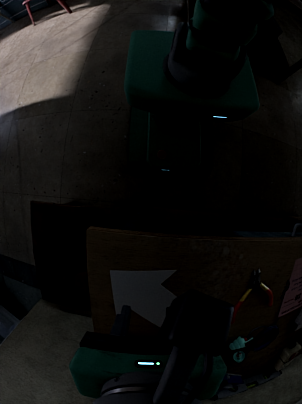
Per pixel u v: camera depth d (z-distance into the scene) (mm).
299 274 231
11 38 714
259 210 1016
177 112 382
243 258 220
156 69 314
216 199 999
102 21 792
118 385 53
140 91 324
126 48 853
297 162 982
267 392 201
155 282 218
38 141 922
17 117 887
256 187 997
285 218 828
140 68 313
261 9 62
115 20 797
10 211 971
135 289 219
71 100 897
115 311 225
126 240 212
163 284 221
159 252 215
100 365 69
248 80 319
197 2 106
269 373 267
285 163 981
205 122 814
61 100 893
